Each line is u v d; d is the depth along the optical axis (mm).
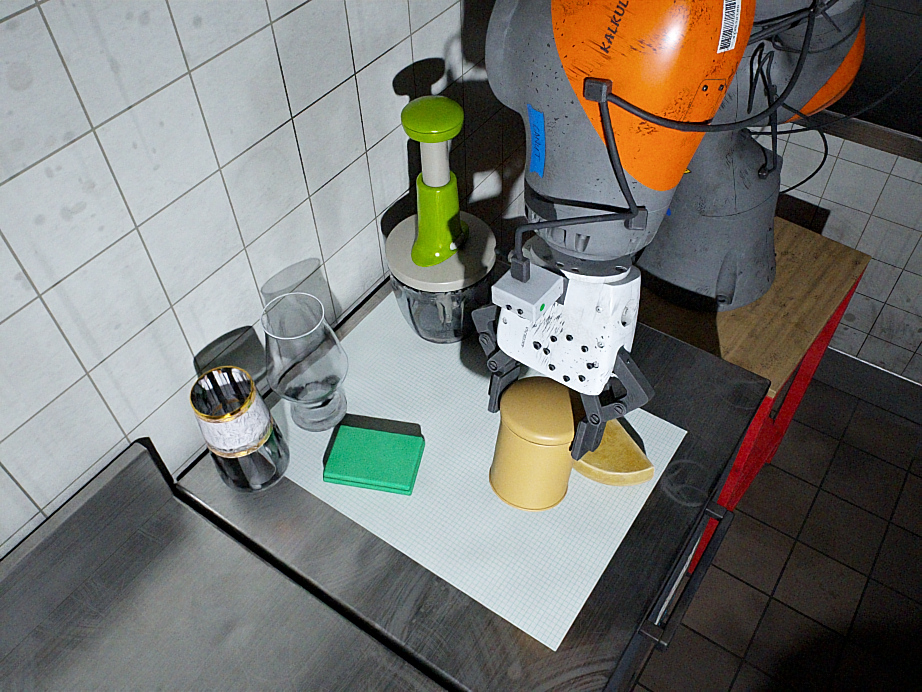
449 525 823
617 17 439
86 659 742
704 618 1559
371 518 831
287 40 748
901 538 1660
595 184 498
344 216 943
